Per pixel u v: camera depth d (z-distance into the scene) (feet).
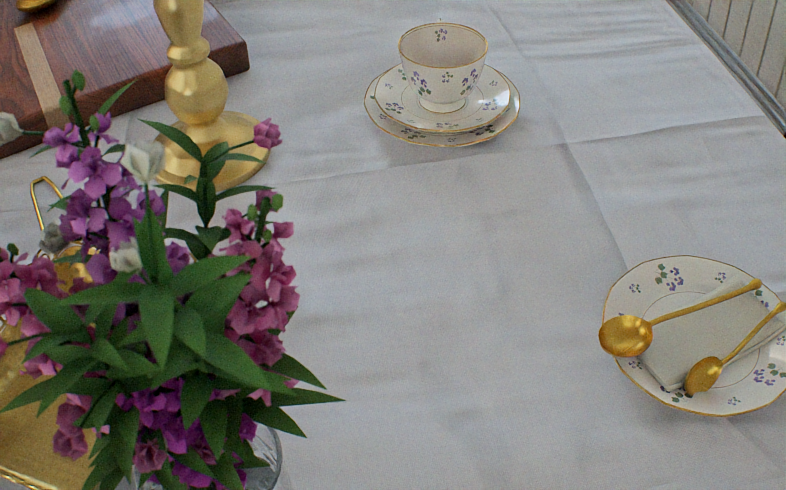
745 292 2.013
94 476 1.155
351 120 2.723
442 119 2.626
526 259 2.230
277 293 1.098
